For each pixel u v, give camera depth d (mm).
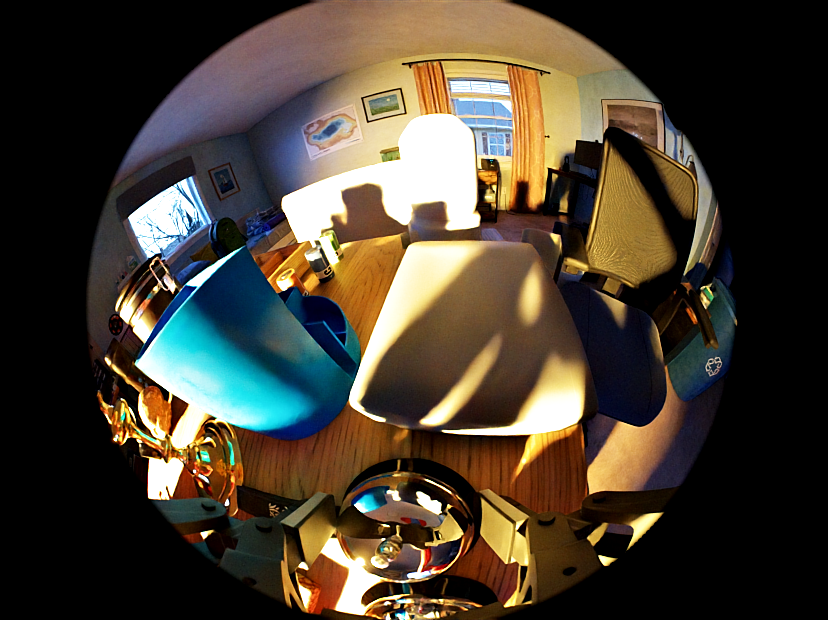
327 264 235
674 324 250
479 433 58
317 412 98
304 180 2246
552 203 2094
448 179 142
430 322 78
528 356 59
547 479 62
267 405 68
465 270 100
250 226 1835
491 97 1191
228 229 1215
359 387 61
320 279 241
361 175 436
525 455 78
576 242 323
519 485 66
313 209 542
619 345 328
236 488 57
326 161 2042
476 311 78
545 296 76
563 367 51
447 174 138
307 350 85
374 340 75
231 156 1355
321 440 104
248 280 52
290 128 1555
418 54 798
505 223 2012
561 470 62
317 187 477
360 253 289
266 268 275
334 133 1709
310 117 1480
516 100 1055
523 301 77
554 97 870
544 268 90
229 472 67
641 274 314
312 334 109
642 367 250
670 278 201
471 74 973
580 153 1207
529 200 2097
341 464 91
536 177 1810
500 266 98
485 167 1649
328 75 938
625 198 251
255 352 58
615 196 271
